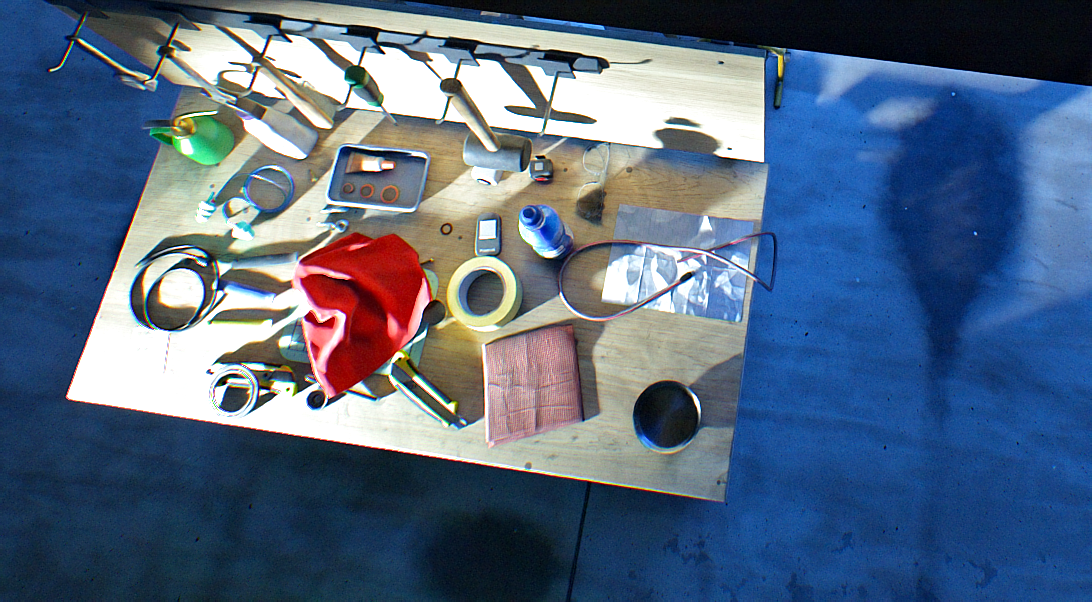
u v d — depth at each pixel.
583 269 1.779
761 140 1.686
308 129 1.842
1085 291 2.616
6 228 2.738
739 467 2.470
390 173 1.853
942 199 2.717
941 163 2.755
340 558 2.411
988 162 2.754
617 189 1.834
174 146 1.883
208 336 1.748
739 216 1.810
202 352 1.738
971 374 2.543
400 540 2.423
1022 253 2.657
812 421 2.508
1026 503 2.427
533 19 2.421
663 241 1.795
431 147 1.872
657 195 1.828
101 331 1.755
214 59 1.704
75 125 2.849
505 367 1.711
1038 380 2.534
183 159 1.872
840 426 2.502
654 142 1.791
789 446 2.487
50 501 2.472
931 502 2.432
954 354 2.562
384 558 2.409
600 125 1.740
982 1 0.322
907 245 2.671
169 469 2.495
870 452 2.478
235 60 1.692
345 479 2.478
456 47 1.428
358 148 1.858
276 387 1.703
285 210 1.831
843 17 0.349
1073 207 2.701
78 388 1.719
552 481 2.467
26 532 2.447
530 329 1.741
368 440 1.677
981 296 2.616
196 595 2.387
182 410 1.702
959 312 2.602
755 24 0.366
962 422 2.500
